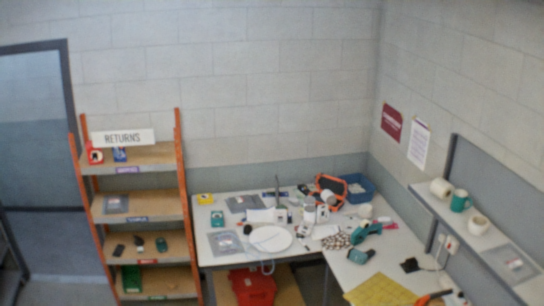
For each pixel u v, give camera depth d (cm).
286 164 298.3
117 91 244.1
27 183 354.3
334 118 297.0
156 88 251.7
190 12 242.3
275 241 238.3
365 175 323.2
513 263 138.1
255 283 264.6
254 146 286.0
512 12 155.8
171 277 286.6
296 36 267.9
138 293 263.1
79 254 317.7
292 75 276.4
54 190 367.2
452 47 203.1
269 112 280.6
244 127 278.9
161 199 261.1
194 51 251.4
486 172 178.7
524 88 153.3
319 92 286.5
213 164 281.4
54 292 262.4
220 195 286.9
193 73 256.0
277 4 256.9
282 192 295.6
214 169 282.9
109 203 240.8
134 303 273.9
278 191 270.5
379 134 295.5
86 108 240.8
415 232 248.1
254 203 275.0
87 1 219.0
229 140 278.9
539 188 144.8
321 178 290.1
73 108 236.7
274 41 264.7
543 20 138.1
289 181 304.1
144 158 237.6
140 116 254.4
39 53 320.0
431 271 211.9
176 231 285.9
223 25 251.4
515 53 157.1
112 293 279.5
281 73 273.6
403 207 263.7
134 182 268.1
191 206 287.5
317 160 304.9
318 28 270.4
